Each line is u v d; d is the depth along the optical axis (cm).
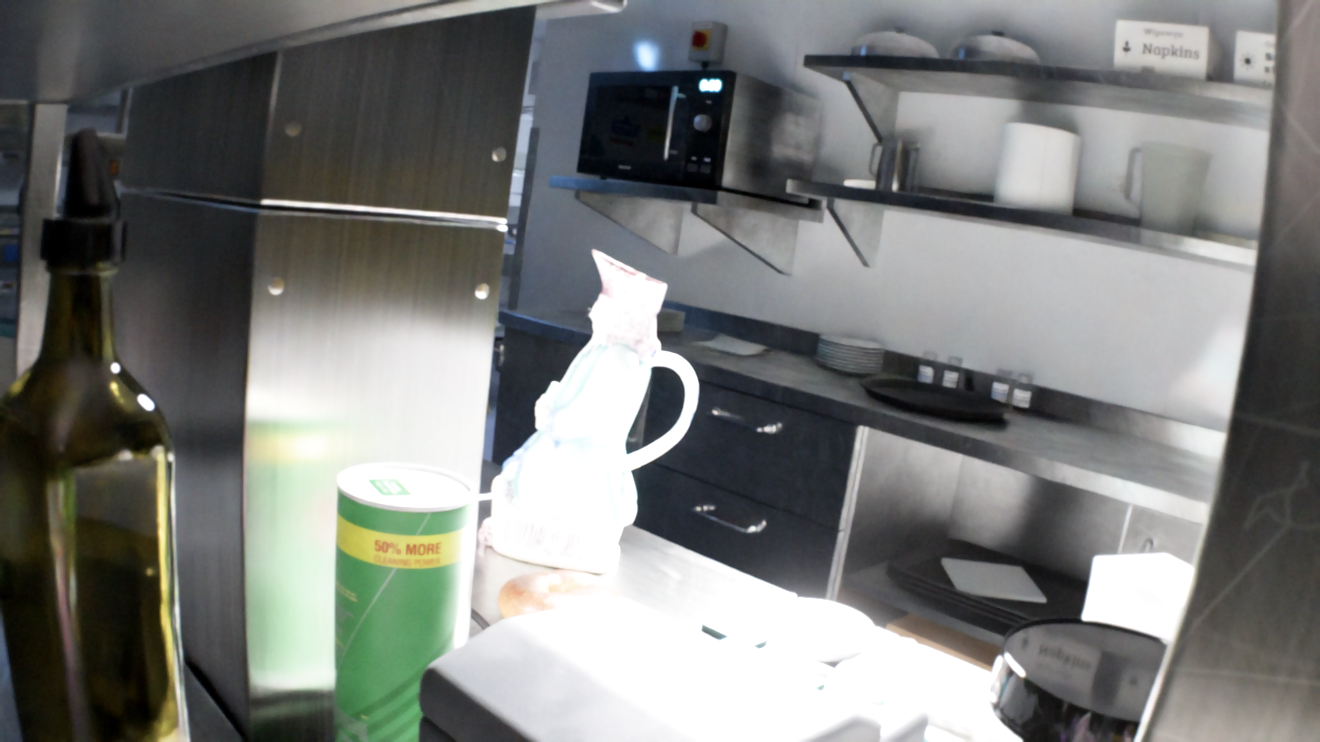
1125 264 204.5
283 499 48.1
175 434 54.0
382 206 48.8
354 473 44.7
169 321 54.2
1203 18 183.9
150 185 57.6
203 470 50.4
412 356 52.4
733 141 232.9
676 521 230.6
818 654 67.4
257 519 47.1
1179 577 51.2
